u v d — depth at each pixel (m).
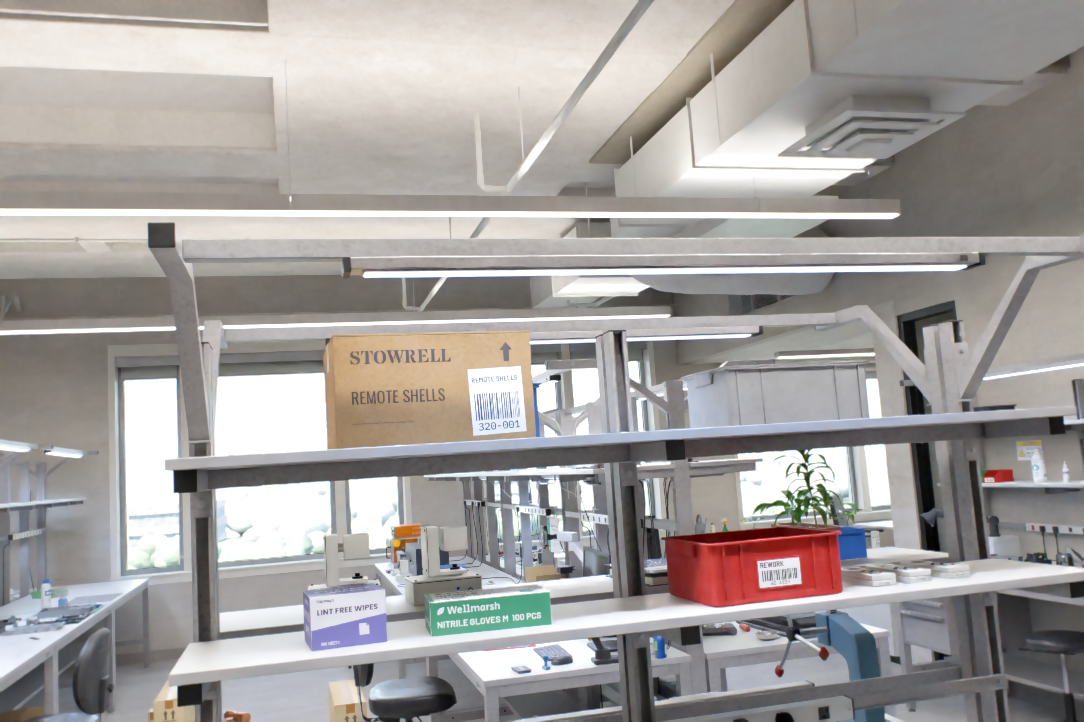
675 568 1.944
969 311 6.267
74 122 5.567
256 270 9.056
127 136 5.632
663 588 2.125
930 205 6.610
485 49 4.596
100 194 4.225
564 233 8.392
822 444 2.075
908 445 6.940
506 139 5.887
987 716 2.203
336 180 6.478
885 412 7.195
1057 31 3.633
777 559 1.819
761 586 1.803
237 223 7.379
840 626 2.570
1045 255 1.902
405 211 4.564
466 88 5.057
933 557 2.321
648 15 4.358
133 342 9.566
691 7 4.307
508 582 6.910
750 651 4.065
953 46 3.709
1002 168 5.935
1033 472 5.373
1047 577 1.913
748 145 4.749
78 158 5.722
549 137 4.527
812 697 2.181
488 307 10.542
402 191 6.831
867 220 7.333
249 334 2.340
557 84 5.078
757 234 6.285
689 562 1.876
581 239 1.629
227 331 2.328
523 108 5.393
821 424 1.829
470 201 4.653
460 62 4.724
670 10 4.323
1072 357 4.874
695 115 4.998
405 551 8.296
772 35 4.188
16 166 5.789
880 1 3.427
